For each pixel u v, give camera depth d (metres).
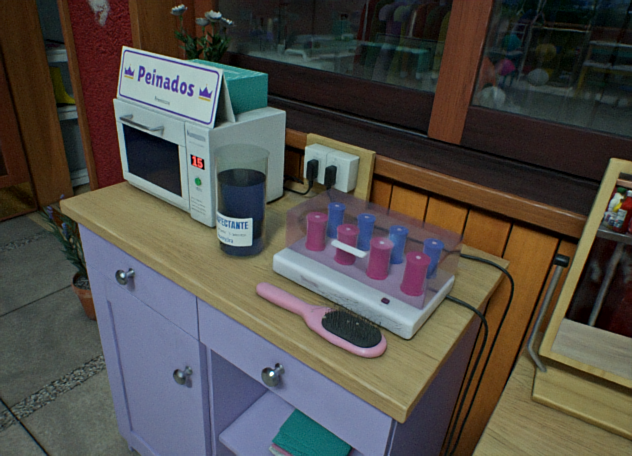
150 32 1.441
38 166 2.636
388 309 0.667
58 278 2.125
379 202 1.091
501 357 1.031
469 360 1.099
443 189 0.942
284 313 0.702
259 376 0.770
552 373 0.747
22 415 1.473
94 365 1.680
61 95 2.789
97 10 1.538
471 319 0.734
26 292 2.019
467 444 1.179
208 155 0.836
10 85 2.387
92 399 1.547
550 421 0.678
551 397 0.701
